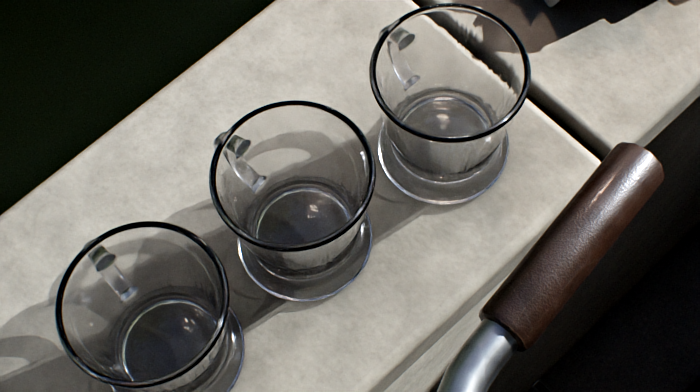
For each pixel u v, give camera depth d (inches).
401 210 26.89
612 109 27.82
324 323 25.76
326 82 28.52
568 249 20.50
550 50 28.63
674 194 48.10
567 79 28.24
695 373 61.64
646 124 27.67
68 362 25.63
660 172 21.38
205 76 28.75
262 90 28.50
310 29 29.23
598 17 29.00
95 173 27.69
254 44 29.11
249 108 28.29
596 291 52.24
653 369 61.84
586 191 21.16
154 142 27.99
